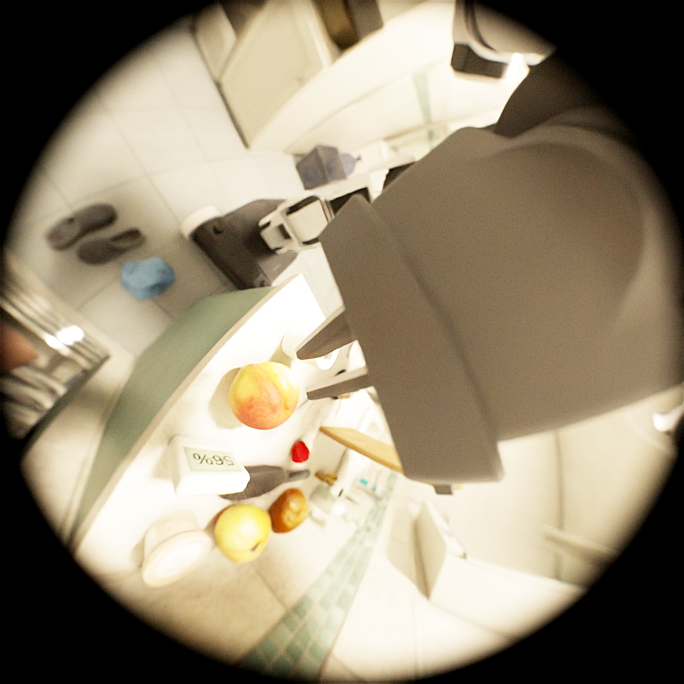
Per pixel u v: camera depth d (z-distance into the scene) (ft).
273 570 0.406
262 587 0.295
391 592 0.432
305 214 1.390
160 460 0.281
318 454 1.098
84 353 0.436
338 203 1.375
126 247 1.053
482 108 1.670
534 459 2.207
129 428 0.350
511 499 1.916
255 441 0.611
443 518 1.180
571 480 1.356
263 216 2.359
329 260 0.169
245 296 0.893
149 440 0.266
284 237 2.182
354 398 1.545
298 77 0.902
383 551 0.851
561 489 1.469
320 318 0.932
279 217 1.559
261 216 2.327
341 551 0.737
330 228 0.171
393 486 3.137
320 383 0.246
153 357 0.939
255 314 0.579
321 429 1.039
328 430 1.021
